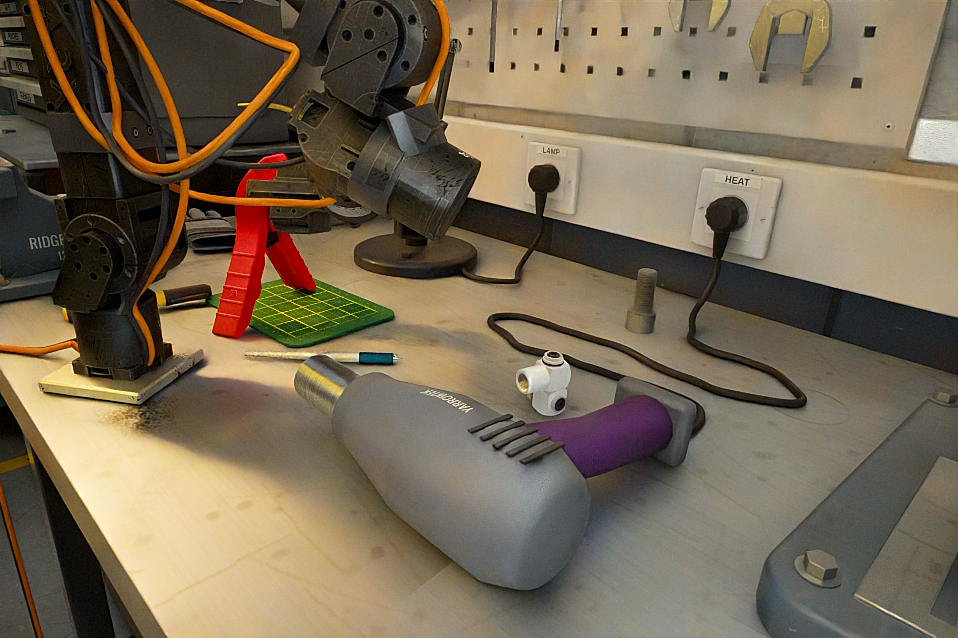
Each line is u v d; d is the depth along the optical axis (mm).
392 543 365
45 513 938
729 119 711
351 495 403
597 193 807
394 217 423
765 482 436
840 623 288
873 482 390
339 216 497
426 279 808
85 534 408
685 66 733
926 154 234
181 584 330
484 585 338
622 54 785
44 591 1452
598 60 810
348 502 396
